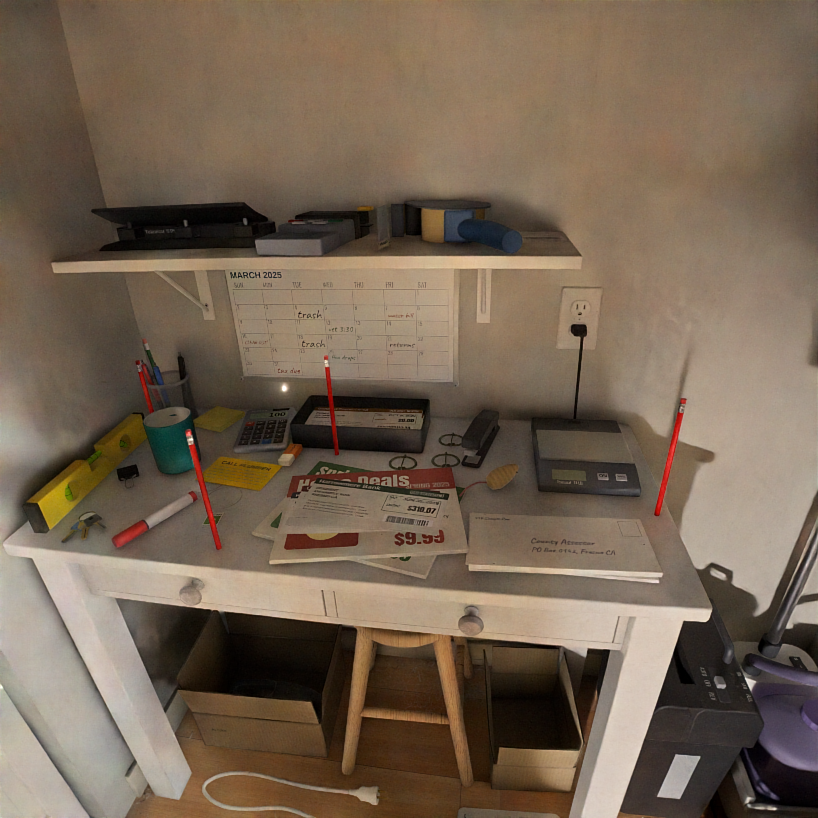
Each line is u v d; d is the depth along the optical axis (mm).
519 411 1022
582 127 786
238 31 793
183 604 796
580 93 766
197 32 801
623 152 793
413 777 1117
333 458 925
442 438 975
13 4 729
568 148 802
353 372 1028
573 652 1195
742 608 1165
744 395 939
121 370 1019
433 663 1374
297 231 772
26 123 771
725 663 908
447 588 644
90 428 942
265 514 788
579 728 1021
